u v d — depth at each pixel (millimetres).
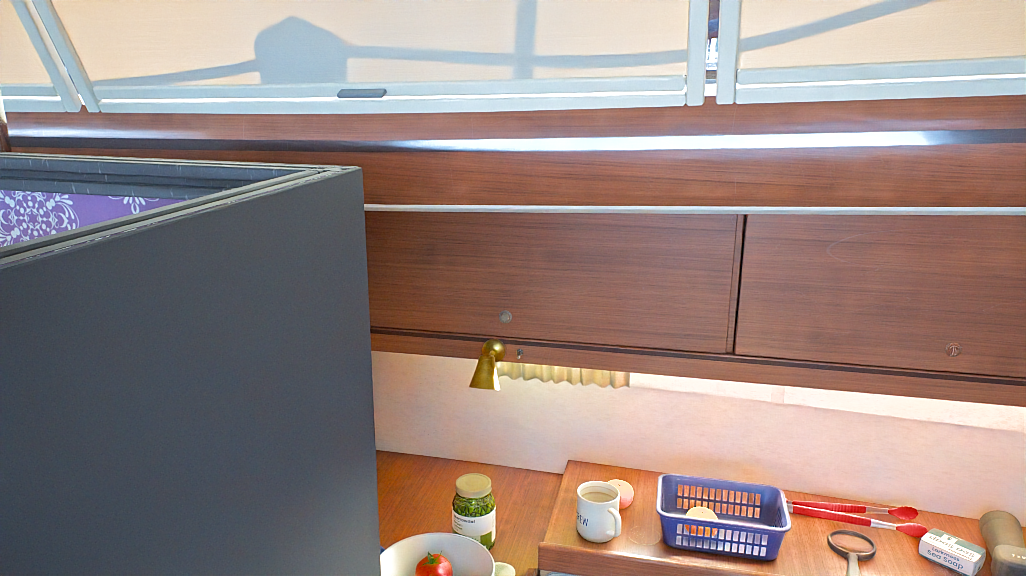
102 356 379
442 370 1847
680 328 1395
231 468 493
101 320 376
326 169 642
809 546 1484
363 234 664
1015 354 1287
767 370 1382
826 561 1440
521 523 1610
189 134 1011
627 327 1416
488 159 924
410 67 912
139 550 415
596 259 1395
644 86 861
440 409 1870
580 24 838
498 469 1824
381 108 946
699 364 1406
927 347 1313
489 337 1481
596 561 1407
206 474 468
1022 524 1565
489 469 1824
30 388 339
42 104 1051
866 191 838
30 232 750
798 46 806
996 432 1548
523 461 1835
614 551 1461
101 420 381
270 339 528
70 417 362
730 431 1696
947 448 1580
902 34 778
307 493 597
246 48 943
